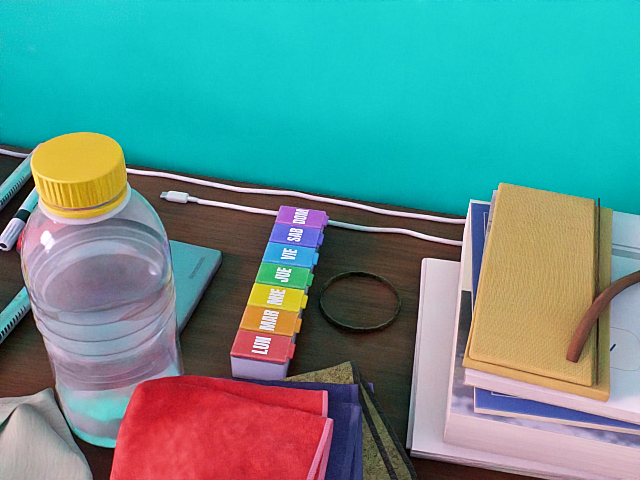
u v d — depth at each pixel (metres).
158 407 0.501
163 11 0.699
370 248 0.702
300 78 0.714
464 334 0.558
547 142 0.705
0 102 0.804
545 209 0.618
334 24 0.674
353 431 0.511
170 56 0.728
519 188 0.638
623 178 0.713
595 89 0.663
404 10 0.653
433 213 0.744
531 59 0.658
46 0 0.717
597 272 0.562
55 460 0.500
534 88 0.674
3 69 0.777
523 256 0.574
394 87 0.700
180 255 0.665
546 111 0.685
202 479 0.473
